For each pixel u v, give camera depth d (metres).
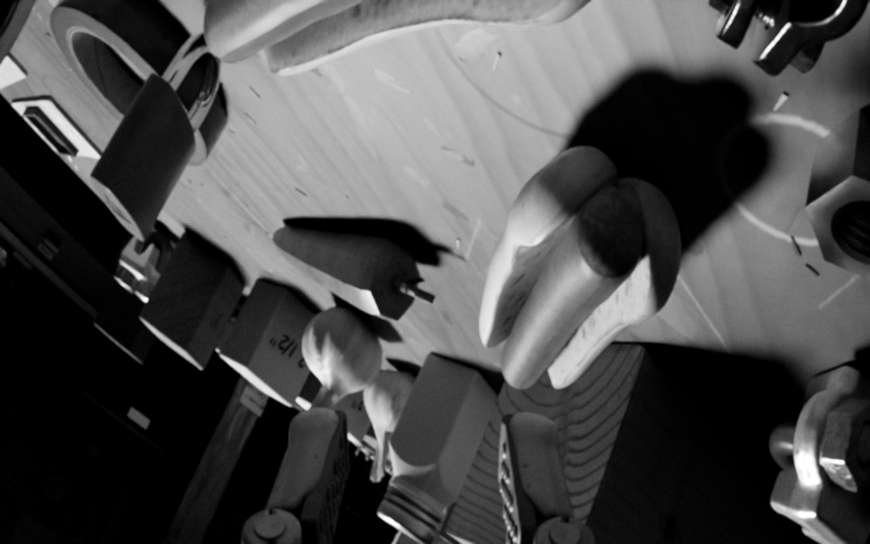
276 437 2.366
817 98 0.132
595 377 0.287
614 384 0.275
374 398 0.512
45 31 0.367
